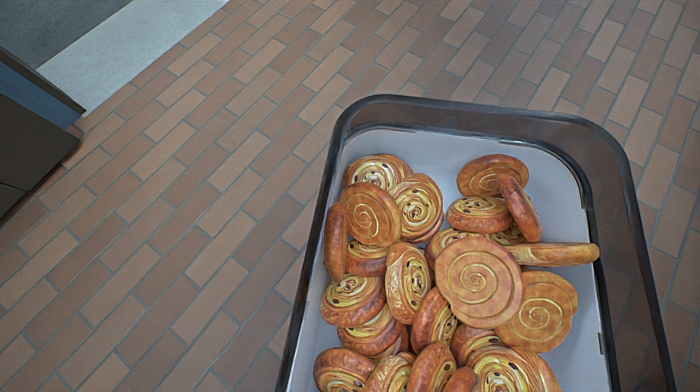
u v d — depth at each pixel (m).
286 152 0.587
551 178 0.462
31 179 0.546
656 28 0.688
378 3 0.742
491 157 0.454
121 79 0.666
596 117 0.601
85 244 0.526
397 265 0.383
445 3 0.737
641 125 0.591
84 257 0.518
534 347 0.370
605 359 0.336
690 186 0.540
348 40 0.697
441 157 0.505
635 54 0.661
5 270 0.512
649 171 0.553
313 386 0.421
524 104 0.617
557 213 0.452
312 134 0.602
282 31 0.714
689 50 0.661
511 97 0.624
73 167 0.586
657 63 0.649
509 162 0.447
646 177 0.549
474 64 0.661
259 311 0.478
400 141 0.484
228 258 0.511
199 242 0.523
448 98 0.627
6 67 0.500
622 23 0.697
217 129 0.612
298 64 0.673
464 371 0.327
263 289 0.490
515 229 0.467
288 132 0.605
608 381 0.328
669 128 0.587
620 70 0.645
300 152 0.587
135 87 0.659
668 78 0.633
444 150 0.486
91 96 0.650
